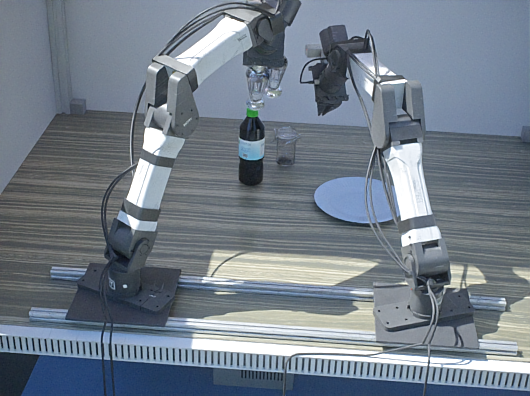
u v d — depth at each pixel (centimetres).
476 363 170.0
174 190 224.1
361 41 195.4
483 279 194.3
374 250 203.0
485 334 177.4
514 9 241.0
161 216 212.8
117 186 224.9
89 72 258.9
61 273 187.7
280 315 180.5
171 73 168.6
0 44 212.5
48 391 244.3
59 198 218.6
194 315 179.5
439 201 223.9
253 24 174.8
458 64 249.8
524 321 181.6
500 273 196.6
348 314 181.6
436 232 173.0
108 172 231.2
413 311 175.7
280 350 171.4
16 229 205.5
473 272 196.6
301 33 248.6
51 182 225.5
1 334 172.7
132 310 175.9
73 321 175.3
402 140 175.7
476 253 203.4
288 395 246.3
